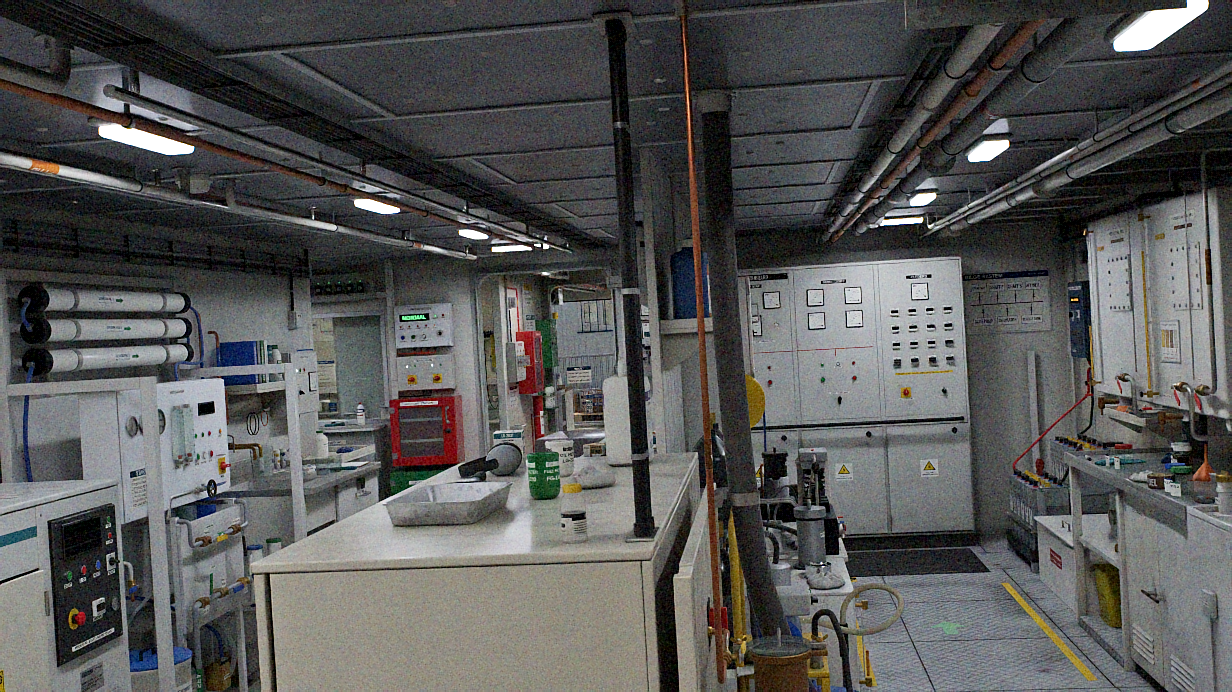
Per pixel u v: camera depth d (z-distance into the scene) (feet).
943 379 26.563
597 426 63.079
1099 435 25.401
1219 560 13.061
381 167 13.571
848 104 11.214
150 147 10.468
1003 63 7.952
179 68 8.074
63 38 6.991
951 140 11.563
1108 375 18.878
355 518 9.148
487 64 8.686
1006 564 24.590
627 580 7.251
